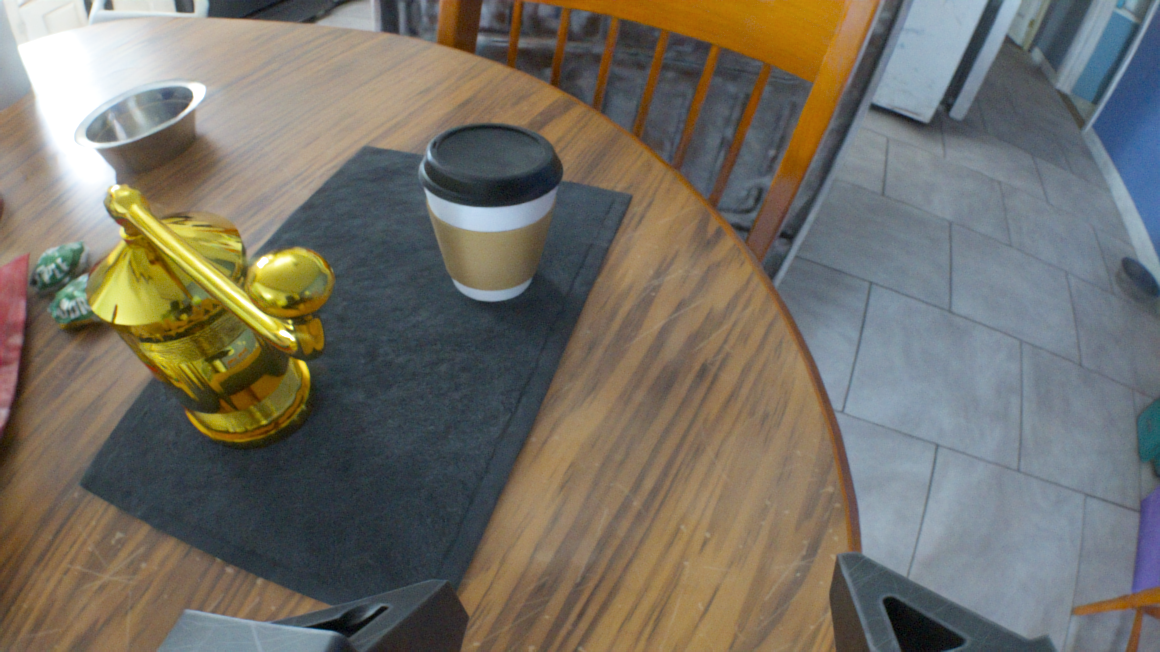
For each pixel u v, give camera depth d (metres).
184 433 0.285
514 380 0.326
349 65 0.566
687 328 0.362
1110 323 1.457
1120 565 0.929
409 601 0.107
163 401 0.296
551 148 0.292
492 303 0.360
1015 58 3.147
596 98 0.637
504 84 0.545
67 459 0.267
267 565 0.245
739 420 0.322
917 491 1.079
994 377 1.286
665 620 0.248
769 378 0.342
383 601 0.107
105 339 0.324
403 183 0.429
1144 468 1.107
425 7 0.815
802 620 0.248
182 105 0.468
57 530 0.238
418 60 0.575
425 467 0.289
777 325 0.369
